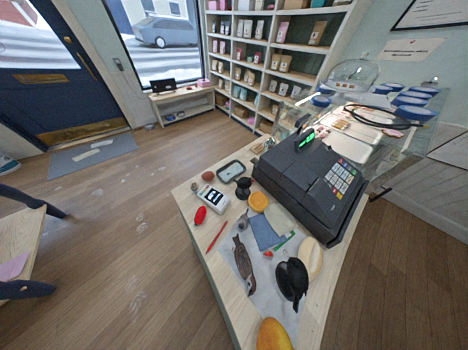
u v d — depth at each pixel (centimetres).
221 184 80.6
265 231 62.7
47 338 105.7
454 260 145.6
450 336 115.9
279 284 51.8
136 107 251.3
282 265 55.3
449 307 124.8
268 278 53.3
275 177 68.7
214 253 57.5
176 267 122.9
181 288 115.0
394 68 137.7
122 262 125.8
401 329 113.3
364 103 97.8
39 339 105.9
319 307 50.2
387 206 174.6
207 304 110.1
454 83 123.7
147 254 128.9
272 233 62.2
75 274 122.8
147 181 181.6
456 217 152.6
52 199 165.4
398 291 125.3
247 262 52.3
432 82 115.0
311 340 46.2
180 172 193.6
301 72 190.4
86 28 181.8
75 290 117.2
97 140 236.8
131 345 100.9
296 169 65.8
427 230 160.5
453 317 121.9
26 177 185.7
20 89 185.8
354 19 130.5
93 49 190.2
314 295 51.7
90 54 190.7
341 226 59.4
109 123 247.2
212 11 231.3
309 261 54.1
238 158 96.6
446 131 133.8
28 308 114.3
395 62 136.2
